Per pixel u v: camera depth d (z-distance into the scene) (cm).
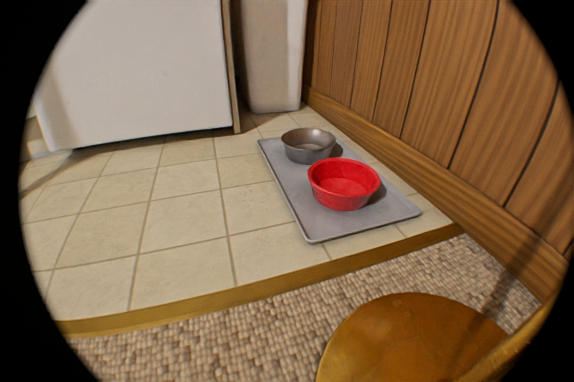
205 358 26.4
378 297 32.6
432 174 50.5
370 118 69.7
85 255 37.3
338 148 72.8
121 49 54.2
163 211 47.7
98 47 51.9
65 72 51.4
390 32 55.2
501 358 14.2
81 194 51.3
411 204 49.9
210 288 34.2
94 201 49.4
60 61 49.3
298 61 91.2
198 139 76.8
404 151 57.5
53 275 33.1
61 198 49.7
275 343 28.3
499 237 38.0
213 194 52.9
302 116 97.4
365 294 34.1
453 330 27.8
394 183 58.4
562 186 28.2
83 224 43.4
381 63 60.7
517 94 32.4
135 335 27.7
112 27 50.8
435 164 50.0
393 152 61.2
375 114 67.2
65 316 27.9
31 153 64.9
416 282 35.8
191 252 39.5
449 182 46.7
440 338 27.0
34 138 63.3
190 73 63.2
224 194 53.0
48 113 54.3
